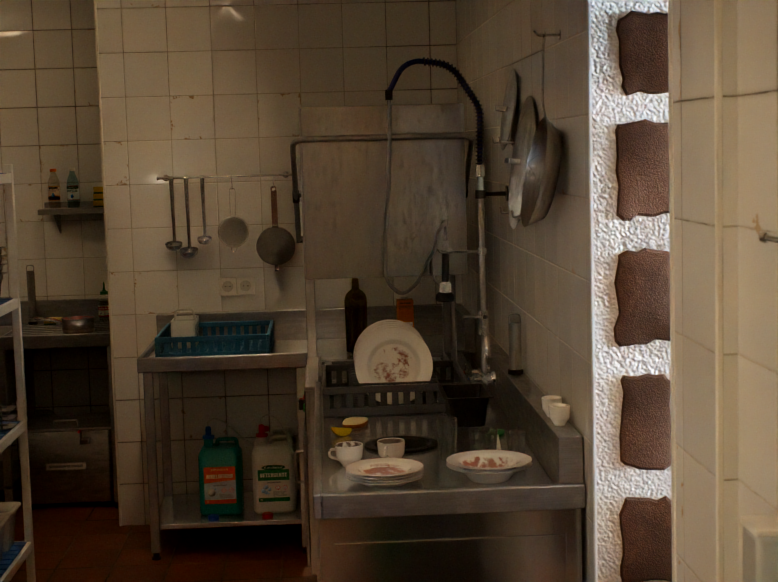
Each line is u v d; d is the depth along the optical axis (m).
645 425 3.341
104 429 6.840
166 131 6.347
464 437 4.167
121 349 6.438
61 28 7.252
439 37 6.367
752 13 2.036
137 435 6.483
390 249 5.130
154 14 6.291
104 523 6.576
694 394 2.317
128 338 6.435
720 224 2.135
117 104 6.324
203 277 6.424
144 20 6.292
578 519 3.492
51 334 6.868
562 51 3.621
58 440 6.828
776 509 2.001
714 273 2.175
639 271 3.301
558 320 3.821
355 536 3.467
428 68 6.379
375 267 5.134
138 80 6.317
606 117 3.272
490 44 5.116
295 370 6.490
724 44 2.114
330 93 6.368
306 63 6.348
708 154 2.186
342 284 6.460
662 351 3.336
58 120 7.300
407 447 4.159
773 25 1.945
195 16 6.301
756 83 2.028
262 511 6.087
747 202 2.090
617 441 3.353
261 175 6.309
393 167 5.100
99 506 6.898
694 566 2.353
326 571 3.472
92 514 6.747
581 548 3.500
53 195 7.222
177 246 6.286
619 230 3.301
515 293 4.665
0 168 7.309
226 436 6.505
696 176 2.260
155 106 6.333
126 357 6.443
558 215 3.765
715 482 2.208
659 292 3.309
